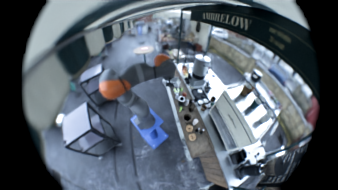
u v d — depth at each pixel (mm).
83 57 245
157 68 517
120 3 151
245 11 287
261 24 225
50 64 79
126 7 234
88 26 211
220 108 853
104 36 423
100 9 119
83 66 253
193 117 1095
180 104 1180
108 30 457
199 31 5156
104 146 1159
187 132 945
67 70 154
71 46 163
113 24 484
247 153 629
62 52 123
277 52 192
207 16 648
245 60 3408
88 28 223
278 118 1593
